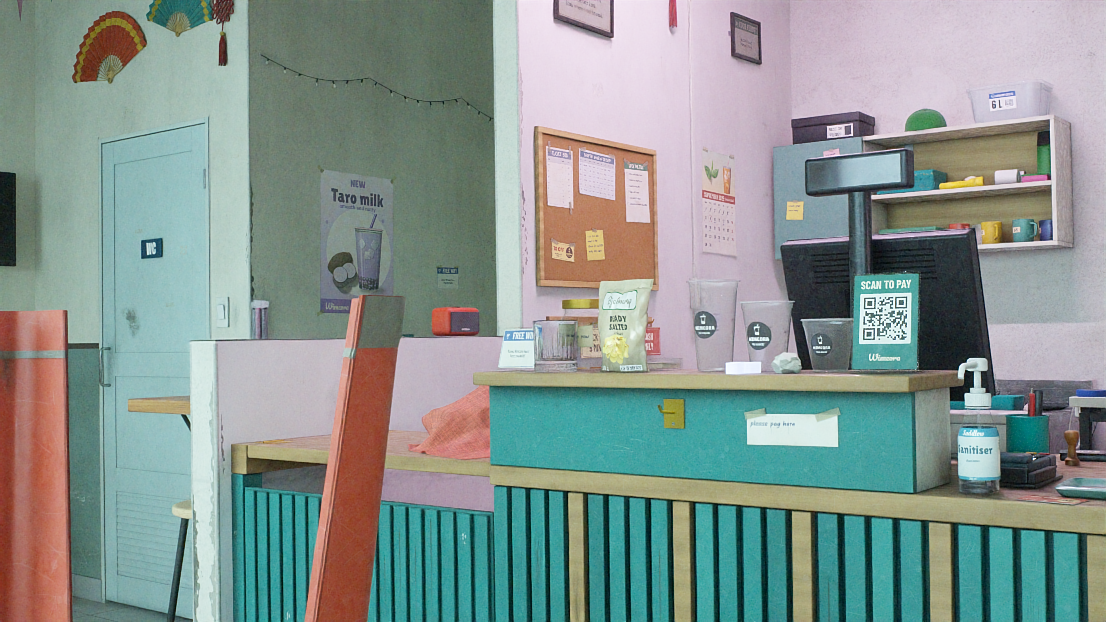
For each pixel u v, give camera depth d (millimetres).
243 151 4676
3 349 846
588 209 4021
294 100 4845
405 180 5339
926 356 2225
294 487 3014
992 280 4729
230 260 4720
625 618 2120
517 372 2218
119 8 5215
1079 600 1656
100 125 5296
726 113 4807
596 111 4094
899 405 1815
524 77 3788
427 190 5449
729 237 4792
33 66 5642
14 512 838
